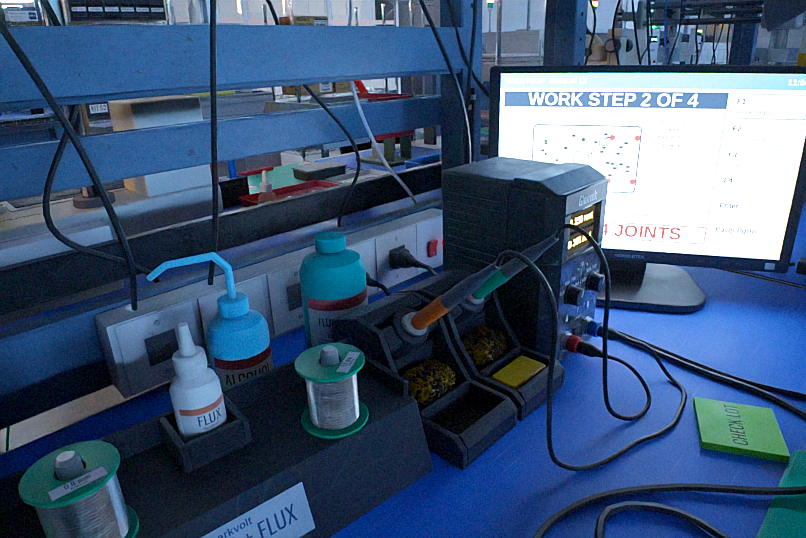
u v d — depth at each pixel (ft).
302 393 1.673
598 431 1.798
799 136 2.340
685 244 2.638
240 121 2.485
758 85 2.317
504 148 2.715
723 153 2.450
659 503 1.500
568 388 2.032
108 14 9.721
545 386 1.911
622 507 1.467
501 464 1.668
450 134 3.162
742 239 2.556
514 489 1.570
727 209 2.529
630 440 1.750
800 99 2.290
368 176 4.889
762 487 1.499
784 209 2.460
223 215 2.548
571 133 2.603
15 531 1.183
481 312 2.159
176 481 1.330
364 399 1.637
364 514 1.496
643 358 2.210
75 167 2.039
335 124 2.875
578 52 3.816
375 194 3.202
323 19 13.064
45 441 1.804
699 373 2.087
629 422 1.835
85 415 6.633
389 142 5.305
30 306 2.092
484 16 19.296
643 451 1.700
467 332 2.115
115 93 1.772
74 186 2.053
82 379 1.941
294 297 2.370
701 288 2.828
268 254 2.424
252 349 1.773
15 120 9.113
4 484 1.225
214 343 1.751
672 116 2.455
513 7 20.363
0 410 1.767
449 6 2.741
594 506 1.500
